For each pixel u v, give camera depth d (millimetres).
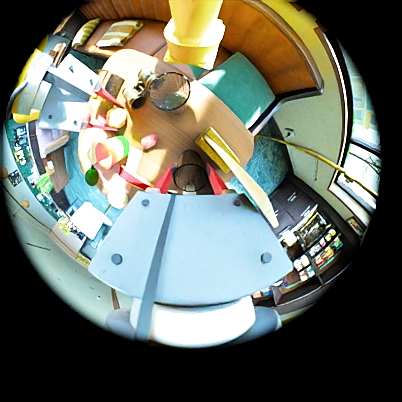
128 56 126
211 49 104
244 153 259
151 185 286
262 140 975
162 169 277
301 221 542
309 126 326
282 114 563
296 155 653
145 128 226
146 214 52
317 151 345
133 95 155
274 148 1017
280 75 208
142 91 163
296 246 456
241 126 227
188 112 214
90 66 396
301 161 606
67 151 932
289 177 1126
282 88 263
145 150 251
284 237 631
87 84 55
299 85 154
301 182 851
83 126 86
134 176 269
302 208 646
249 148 253
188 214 55
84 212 1242
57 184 646
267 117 390
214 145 140
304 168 599
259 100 328
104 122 187
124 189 312
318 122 215
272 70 218
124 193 295
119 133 227
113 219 1790
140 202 62
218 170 281
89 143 201
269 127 902
